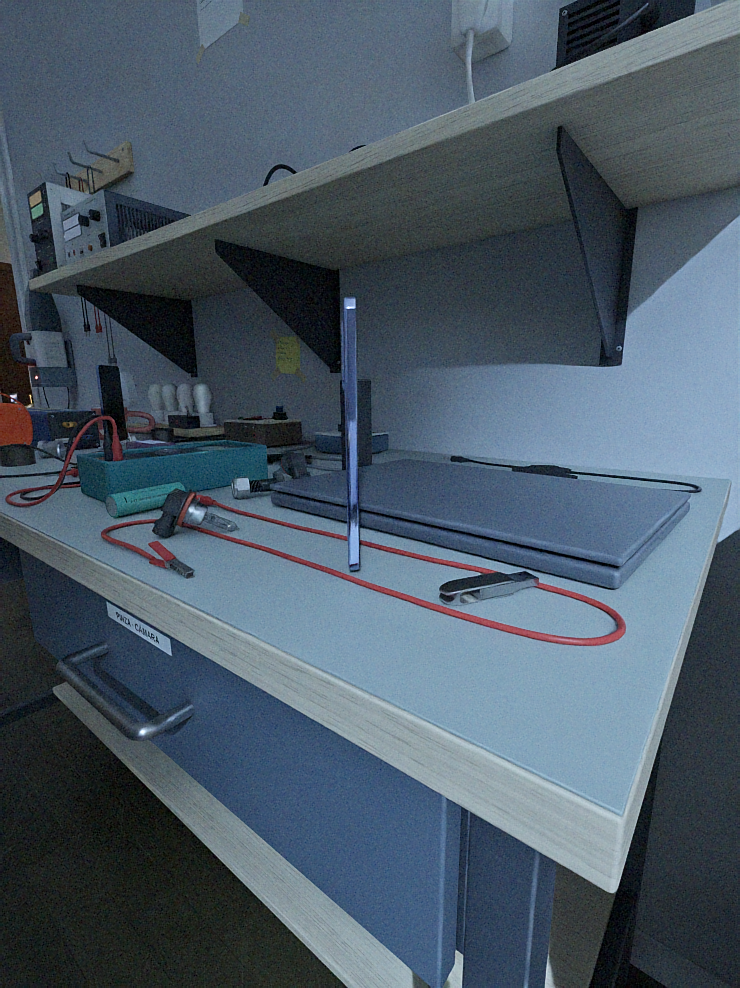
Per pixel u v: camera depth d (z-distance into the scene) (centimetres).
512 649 21.1
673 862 71.3
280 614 24.5
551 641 21.6
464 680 18.9
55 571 42.1
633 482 57.0
